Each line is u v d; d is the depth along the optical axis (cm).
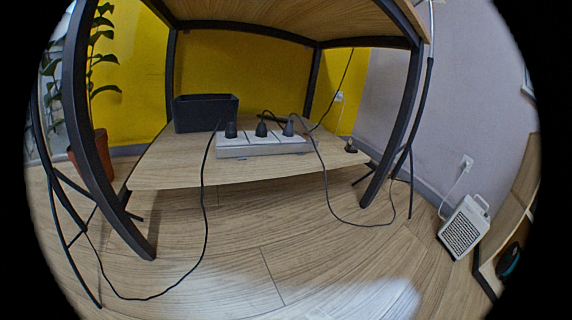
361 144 119.4
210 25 47.7
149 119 59.7
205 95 60.8
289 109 94.1
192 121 45.7
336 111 110.6
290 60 77.9
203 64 60.7
